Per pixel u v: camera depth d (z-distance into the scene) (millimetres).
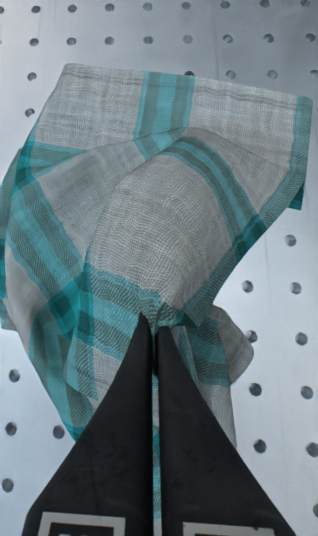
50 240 272
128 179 202
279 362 248
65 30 321
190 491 92
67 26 321
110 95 301
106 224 194
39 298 256
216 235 196
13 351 263
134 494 94
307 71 295
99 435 108
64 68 306
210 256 189
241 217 220
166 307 157
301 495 230
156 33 313
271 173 256
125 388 124
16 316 247
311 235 266
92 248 195
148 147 280
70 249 273
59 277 266
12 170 289
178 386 123
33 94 309
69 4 327
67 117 296
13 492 242
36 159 284
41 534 86
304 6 318
